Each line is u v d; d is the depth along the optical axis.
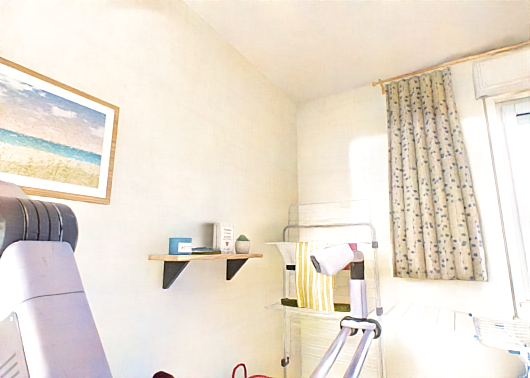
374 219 2.143
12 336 0.243
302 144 2.548
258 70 2.136
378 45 1.880
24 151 0.875
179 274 1.240
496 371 1.671
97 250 1.046
